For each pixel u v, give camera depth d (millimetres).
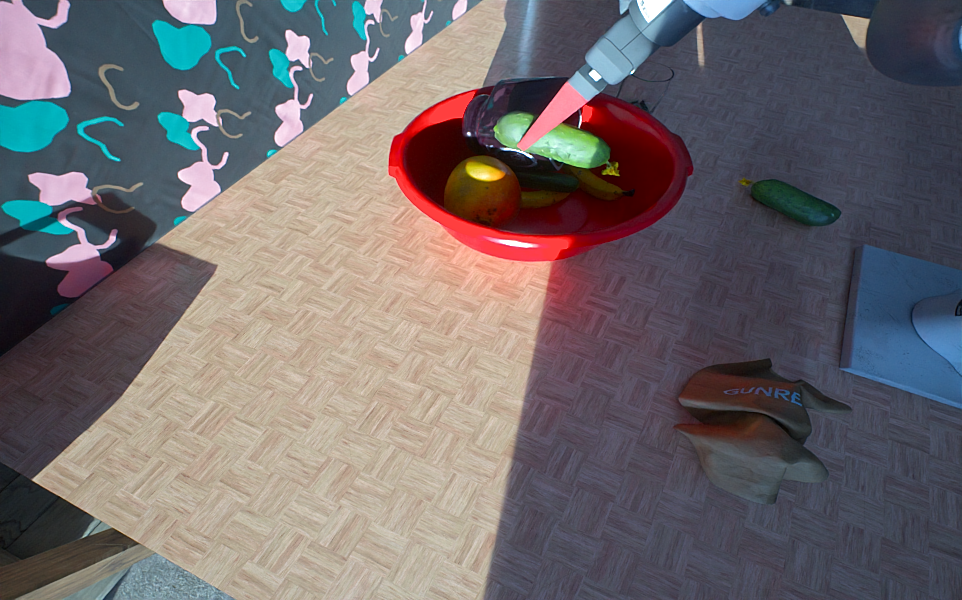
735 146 642
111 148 422
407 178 410
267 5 484
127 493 368
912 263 503
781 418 327
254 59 507
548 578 338
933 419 413
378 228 542
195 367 434
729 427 362
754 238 540
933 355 436
